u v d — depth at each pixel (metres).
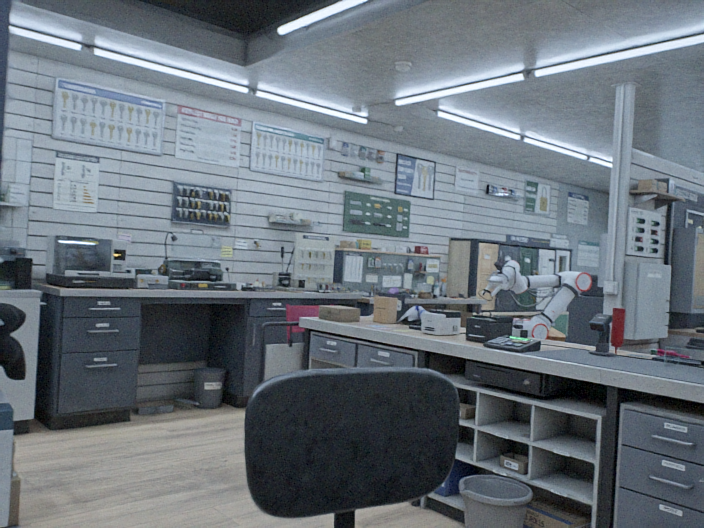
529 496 2.486
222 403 5.028
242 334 4.867
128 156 4.773
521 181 8.137
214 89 4.924
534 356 2.644
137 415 4.510
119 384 4.203
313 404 1.083
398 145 6.642
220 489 3.175
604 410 2.540
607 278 4.210
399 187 6.664
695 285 4.494
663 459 2.231
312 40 3.739
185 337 5.082
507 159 7.233
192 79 4.678
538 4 3.029
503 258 7.270
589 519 2.610
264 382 1.037
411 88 4.580
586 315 4.671
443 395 1.197
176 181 5.007
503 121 5.421
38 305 3.879
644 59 3.699
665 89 4.253
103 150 4.650
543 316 3.773
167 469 3.423
